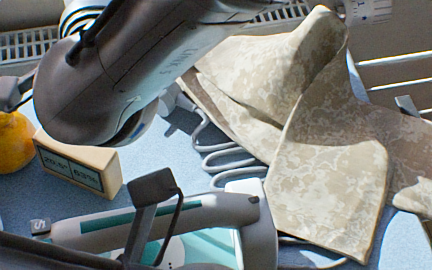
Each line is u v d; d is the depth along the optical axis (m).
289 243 0.705
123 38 0.400
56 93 0.489
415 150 0.775
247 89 0.781
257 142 0.764
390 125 0.793
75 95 0.468
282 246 0.706
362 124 0.765
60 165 0.716
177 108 0.805
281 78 0.760
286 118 0.767
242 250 0.577
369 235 0.709
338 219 0.712
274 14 1.111
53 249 0.302
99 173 0.689
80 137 0.486
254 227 0.577
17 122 0.712
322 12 0.757
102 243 0.551
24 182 0.743
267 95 0.768
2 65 0.999
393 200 0.734
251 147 0.754
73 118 0.486
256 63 0.782
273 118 0.770
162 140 0.778
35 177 0.747
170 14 0.356
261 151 0.754
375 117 0.797
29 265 0.293
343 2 1.103
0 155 0.705
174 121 0.794
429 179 0.754
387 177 0.741
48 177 0.748
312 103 0.763
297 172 0.740
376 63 0.862
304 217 0.713
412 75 1.430
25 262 0.293
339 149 0.757
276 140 0.768
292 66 0.754
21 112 0.797
